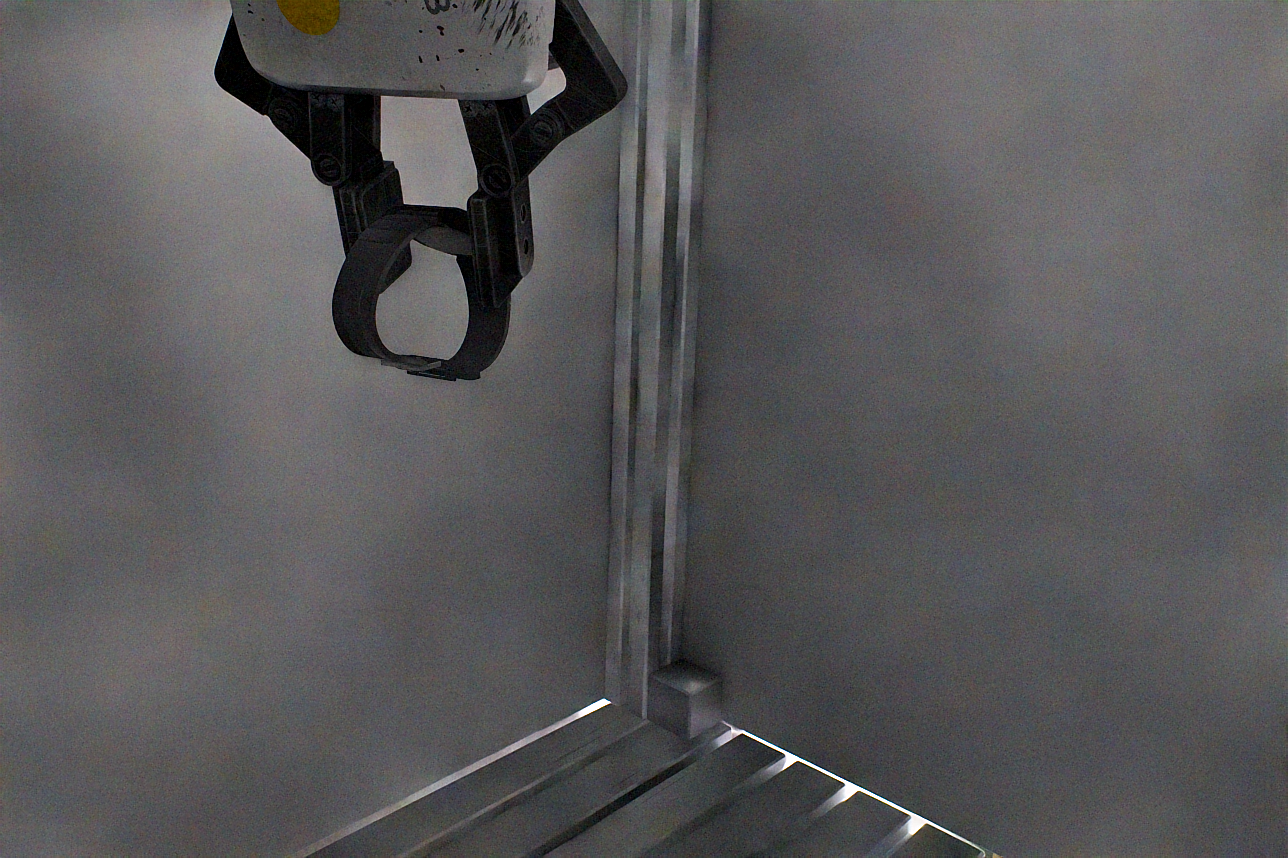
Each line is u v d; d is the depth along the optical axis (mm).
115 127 423
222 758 513
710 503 686
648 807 609
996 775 570
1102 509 508
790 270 614
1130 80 471
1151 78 465
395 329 542
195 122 447
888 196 562
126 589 462
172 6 431
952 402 555
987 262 530
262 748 529
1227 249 454
